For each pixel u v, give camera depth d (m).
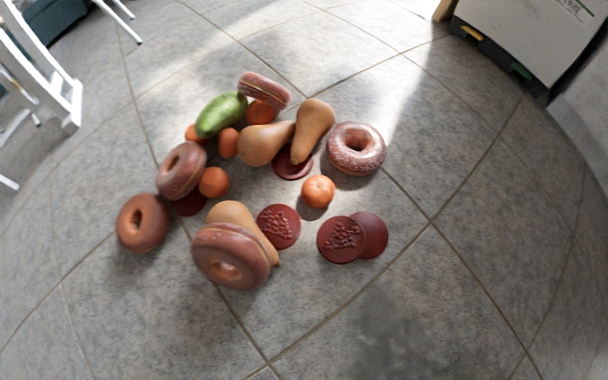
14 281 0.267
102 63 0.565
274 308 0.280
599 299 0.215
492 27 0.439
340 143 0.333
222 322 0.272
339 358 0.252
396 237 0.314
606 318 0.186
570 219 0.304
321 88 0.435
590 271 0.249
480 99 0.434
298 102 0.420
